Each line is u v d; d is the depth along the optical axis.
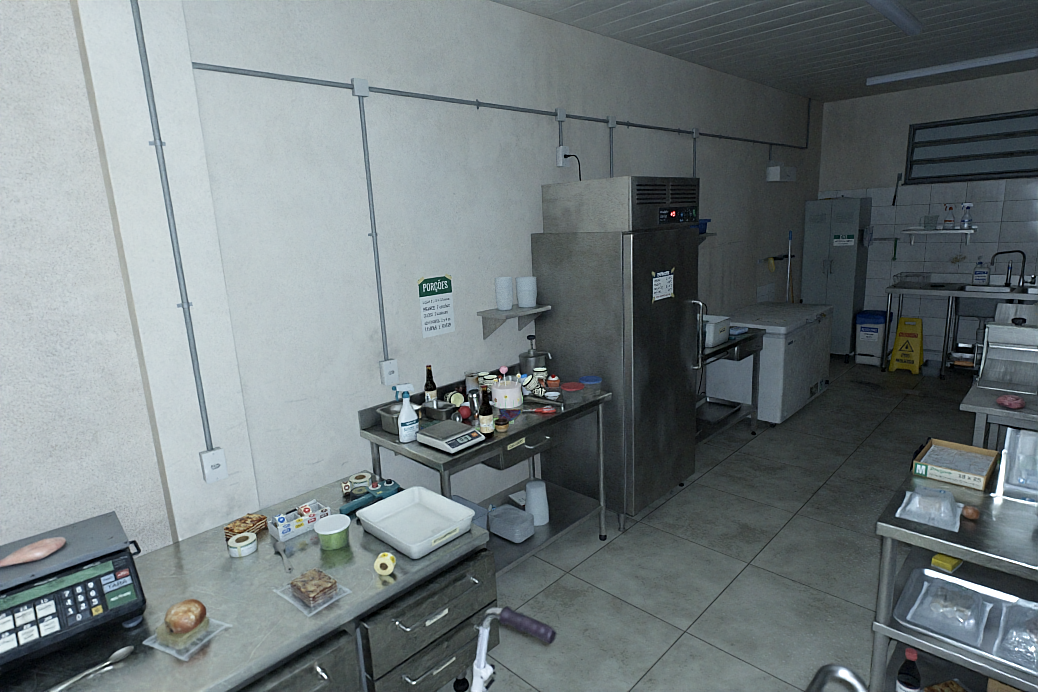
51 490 1.915
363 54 2.531
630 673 2.302
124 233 1.896
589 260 3.080
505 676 2.319
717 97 4.826
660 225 3.053
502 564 2.693
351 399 2.679
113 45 1.820
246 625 1.643
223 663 1.503
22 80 1.752
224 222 2.203
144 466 2.102
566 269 3.201
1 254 1.762
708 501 3.621
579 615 2.650
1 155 1.738
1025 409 2.438
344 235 2.562
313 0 2.350
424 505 2.278
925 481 1.946
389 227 2.721
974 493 1.852
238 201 2.231
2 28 1.708
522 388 3.079
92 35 1.781
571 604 2.727
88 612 1.563
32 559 1.620
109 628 1.659
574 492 3.356
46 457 1.896
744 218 5.456
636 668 2.326
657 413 3.247
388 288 2.754
